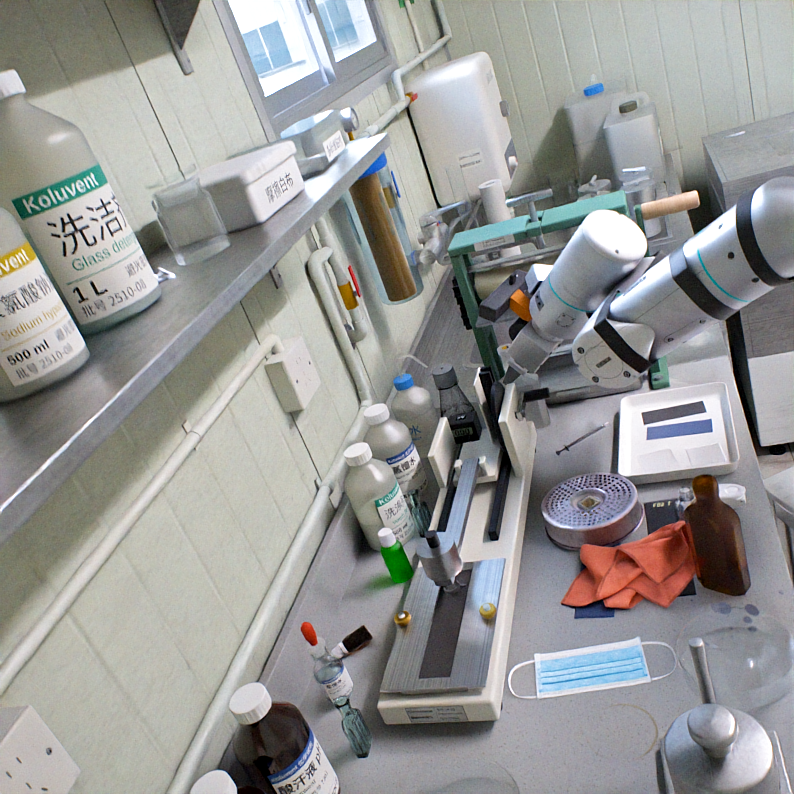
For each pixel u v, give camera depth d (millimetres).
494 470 1229
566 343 2199
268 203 908
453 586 1059
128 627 822
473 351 1833
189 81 1126
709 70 2575
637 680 898
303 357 1228
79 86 902
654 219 2055
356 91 1776
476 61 2080
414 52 2327
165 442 932
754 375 2366
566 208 1395
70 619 754
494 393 1226
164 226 1007
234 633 992
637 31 2564
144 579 858
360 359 1530
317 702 1032
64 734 722
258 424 1135
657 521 1119
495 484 1249
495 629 977
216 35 1224
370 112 1852
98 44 948
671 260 971
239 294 709
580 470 1286
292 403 1202
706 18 2504
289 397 1198
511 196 2897
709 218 2810
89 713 754
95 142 911
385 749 931
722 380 1379
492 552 1107
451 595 1045
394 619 1016
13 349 581
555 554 1130
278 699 992
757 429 2468
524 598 1073
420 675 940
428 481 1407
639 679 898
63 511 768
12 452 504
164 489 916
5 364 584
